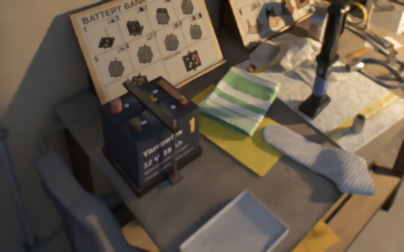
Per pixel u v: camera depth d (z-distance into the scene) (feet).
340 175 2.934
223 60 4.247
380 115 3.579
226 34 4.837
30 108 3.570
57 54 3.546
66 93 3.781
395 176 5.267
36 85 3.521
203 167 3.074
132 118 2.708
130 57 3.656
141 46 3.737
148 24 3.813
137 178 2.768
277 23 4.862
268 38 4.760
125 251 2.570
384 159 6.395
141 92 3.026
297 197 2.846
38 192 4.019
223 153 3.198
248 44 4.535
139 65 3.698
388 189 5.090
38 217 4.152
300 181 2.966
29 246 4.116
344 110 3.634
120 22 3.645
